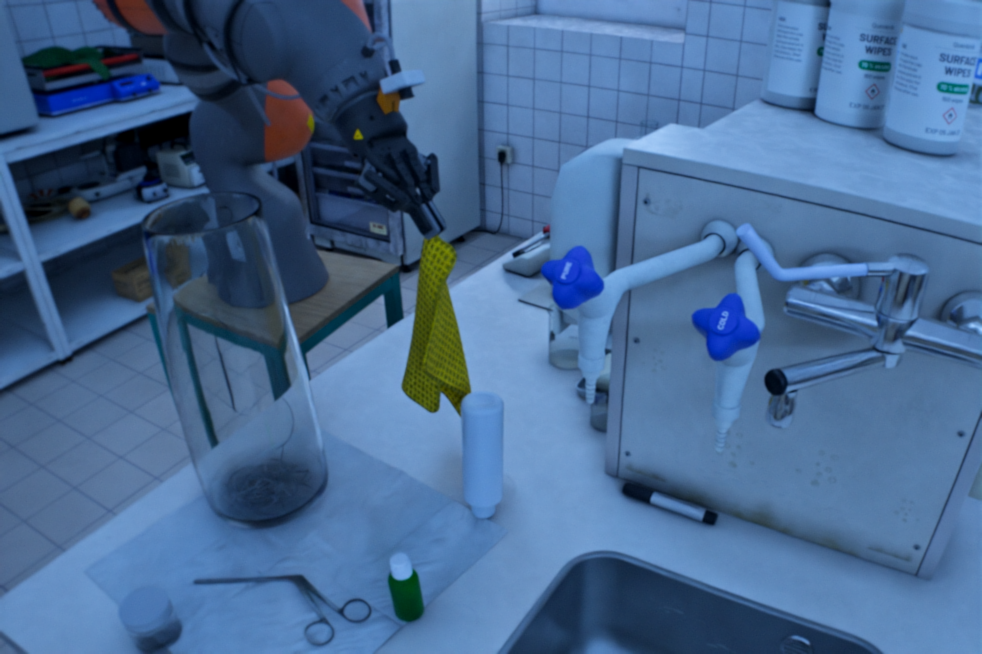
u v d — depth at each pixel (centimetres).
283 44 74.0
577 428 111.8
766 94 103.1
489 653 77.2
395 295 166.8
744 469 93.0
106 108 274.5
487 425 86.1
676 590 88.6
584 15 374.3
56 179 316.0
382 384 118.2
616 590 92.8
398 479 99.1
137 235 367.3
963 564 91.6
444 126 342.4
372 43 78.0
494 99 364.2
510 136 371.1
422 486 98.6
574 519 95.5
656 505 98.0
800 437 87.2
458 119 350.4
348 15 77.4
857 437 83.9
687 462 96.3
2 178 230.0
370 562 86.5
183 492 93.5
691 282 83.4
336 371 120.6
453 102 342.7
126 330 298.3
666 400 92.9
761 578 88.6
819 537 93.2
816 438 86.3
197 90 114.4
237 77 78.9
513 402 116.3
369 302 157.5
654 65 322.2
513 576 86.7
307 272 149.1
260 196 138.4
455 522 93.4
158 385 265.3
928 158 85.6
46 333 277.8
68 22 297.5
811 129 92.1
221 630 75.8
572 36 330.8
